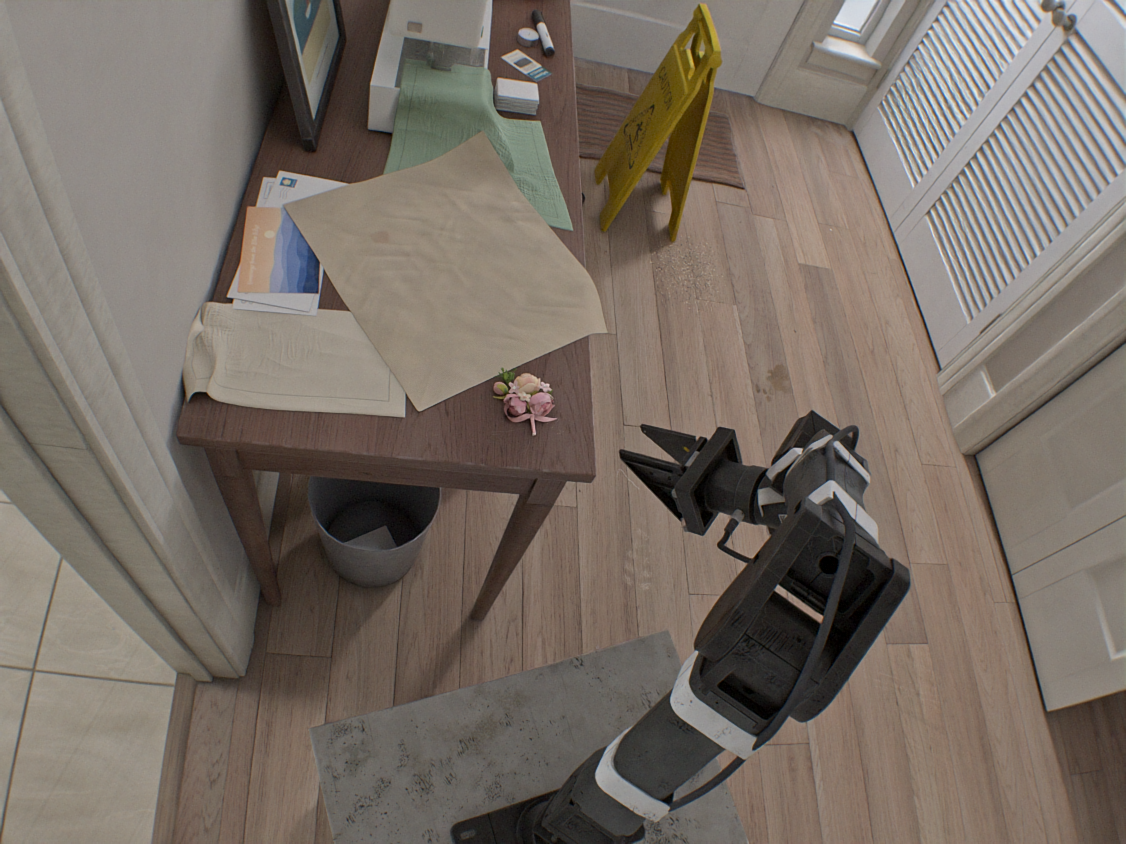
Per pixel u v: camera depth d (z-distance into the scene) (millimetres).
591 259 2138
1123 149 1618
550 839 636
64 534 711
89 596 1361
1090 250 1692
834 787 1519
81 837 1147
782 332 2175
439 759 719
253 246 952
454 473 954
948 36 2305
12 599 1316
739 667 462
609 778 556
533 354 973
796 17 2492
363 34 1245
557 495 998
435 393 908
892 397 2153
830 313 2271
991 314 2048
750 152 2607
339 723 713
